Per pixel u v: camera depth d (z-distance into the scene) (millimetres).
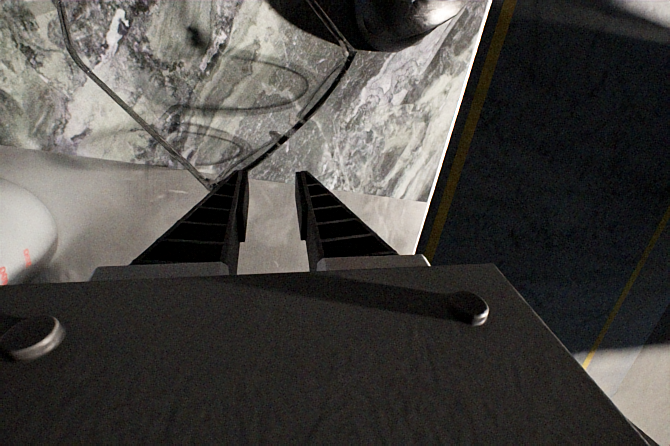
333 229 102
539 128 1324
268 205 288
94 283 52
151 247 83
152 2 219
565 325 1816
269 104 258
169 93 239
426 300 55
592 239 1627
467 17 272
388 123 287
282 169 279
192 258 89
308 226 108
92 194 251
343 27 252
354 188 301
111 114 235
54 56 216
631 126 1435
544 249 1571
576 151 1411
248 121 259
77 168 243
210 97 247
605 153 1453
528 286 1634
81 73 223
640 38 1291
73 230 257
